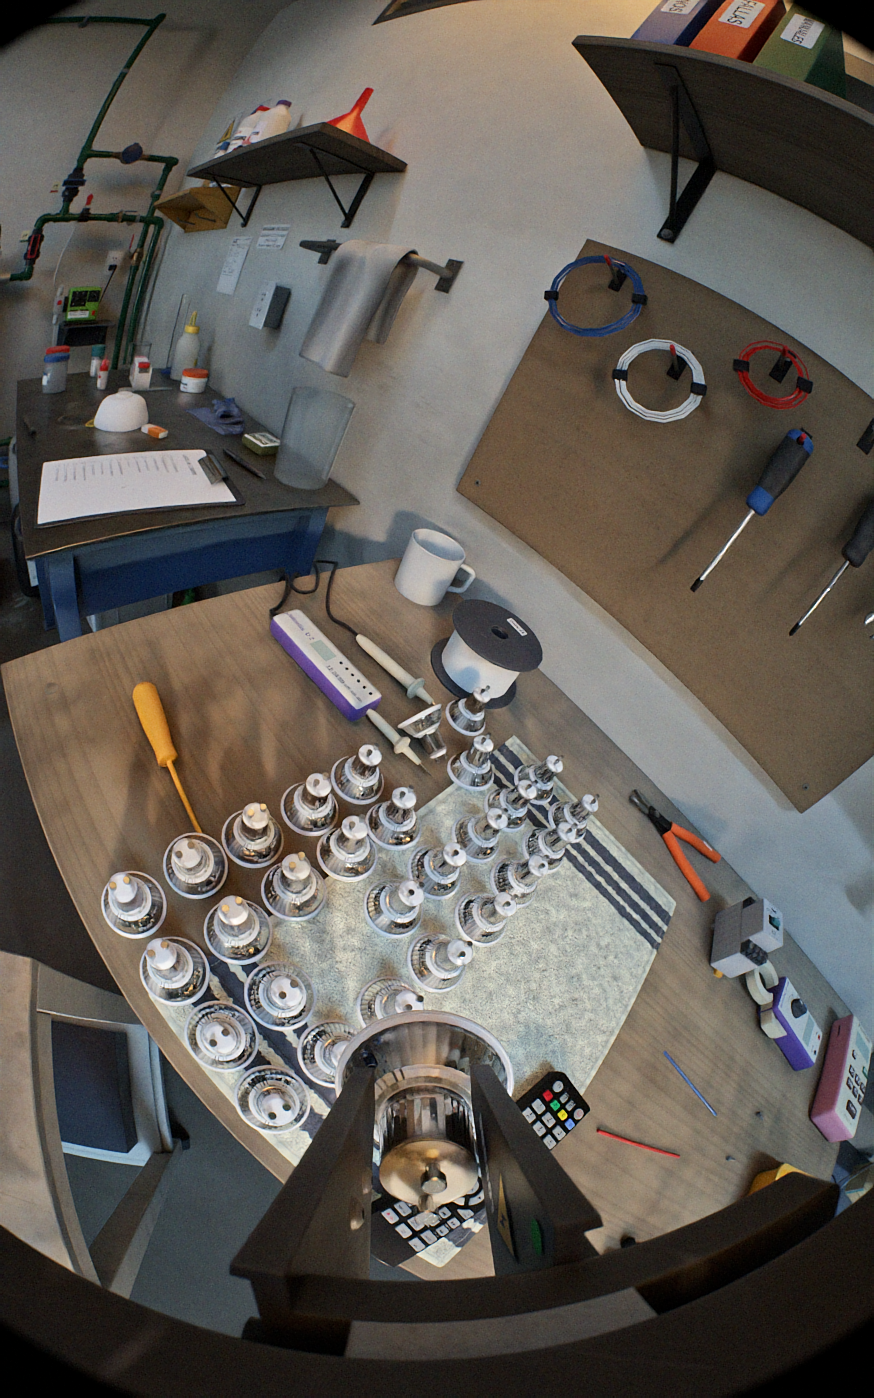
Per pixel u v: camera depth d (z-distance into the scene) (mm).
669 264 323
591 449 477
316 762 394
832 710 378
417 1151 54
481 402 560
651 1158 216
